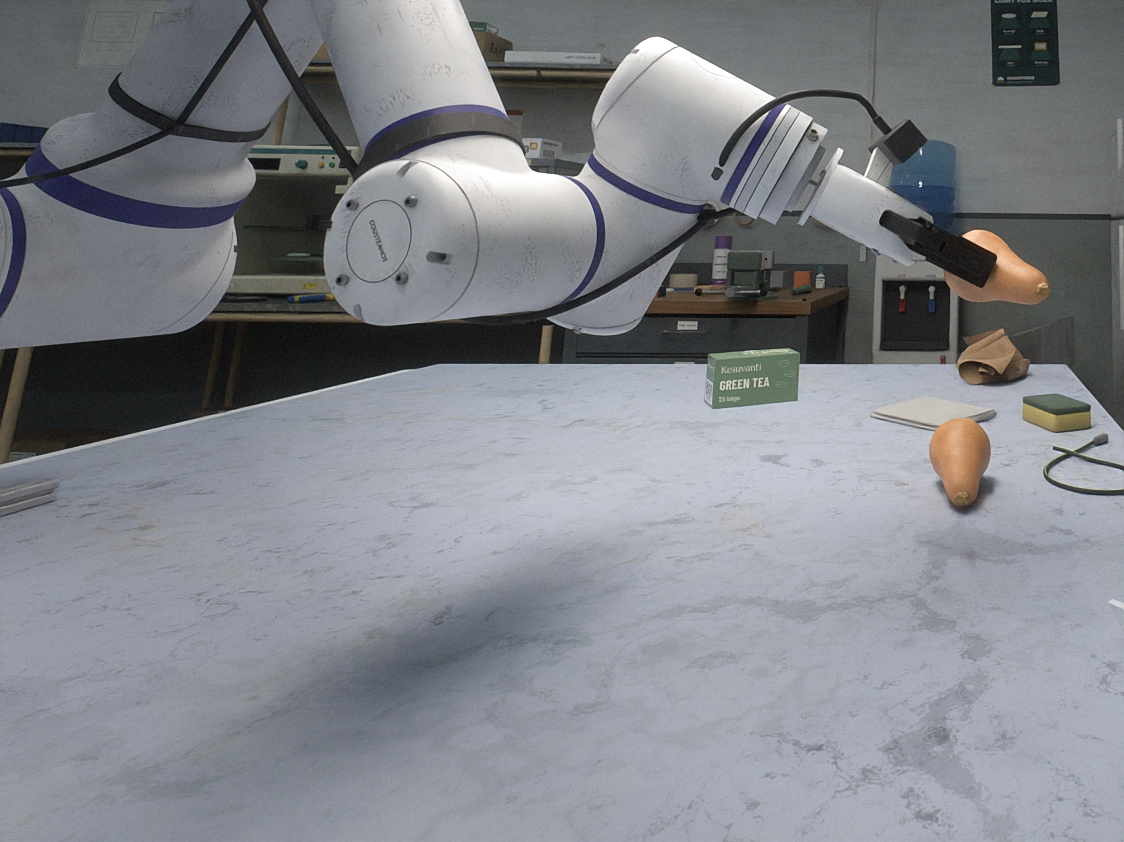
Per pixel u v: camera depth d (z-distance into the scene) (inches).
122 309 29.89
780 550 25.19
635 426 41.34
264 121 31.73
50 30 122.71
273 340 116.04
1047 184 126.09
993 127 127.37
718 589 22.35
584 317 23.28
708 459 35.38
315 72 118.87
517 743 15.46
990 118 127.61
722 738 15.70
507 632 19.78
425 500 29.48
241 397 114.40
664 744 15.49
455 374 55.95
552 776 14.53
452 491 30.55
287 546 25.00
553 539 25.86
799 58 127.87
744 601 21.63
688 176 23.99
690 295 99.09
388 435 38.87
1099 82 129.63
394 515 27.87
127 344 114.94
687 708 16.69
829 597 21.93
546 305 21.26
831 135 125.82
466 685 17.43
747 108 24.38
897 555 24.90
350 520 27.33
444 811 13.61
